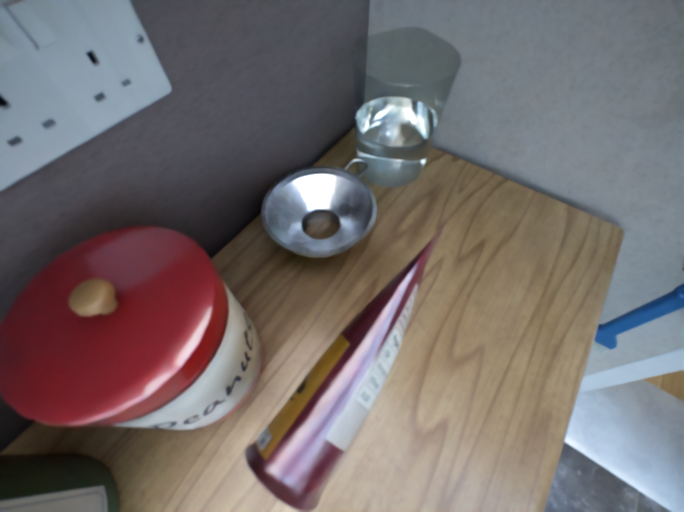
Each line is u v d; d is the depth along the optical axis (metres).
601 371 0.704
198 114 0.308
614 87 0.349
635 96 0.344
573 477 0.982
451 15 0.392
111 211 0.284
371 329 0.230
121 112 0.243
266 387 0.326
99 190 0.267
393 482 0.283
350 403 0.214
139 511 0.274
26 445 0.300
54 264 0.221
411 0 0.407
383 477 0.285
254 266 0.403
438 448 0.297
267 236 0.428
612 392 1.106
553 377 0.330
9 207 0.223
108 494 0.268
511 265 0.402
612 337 0.544
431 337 0.353
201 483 0.284
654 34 0.304
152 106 0.268
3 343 0.191
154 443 0.300
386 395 0.322
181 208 0.348
